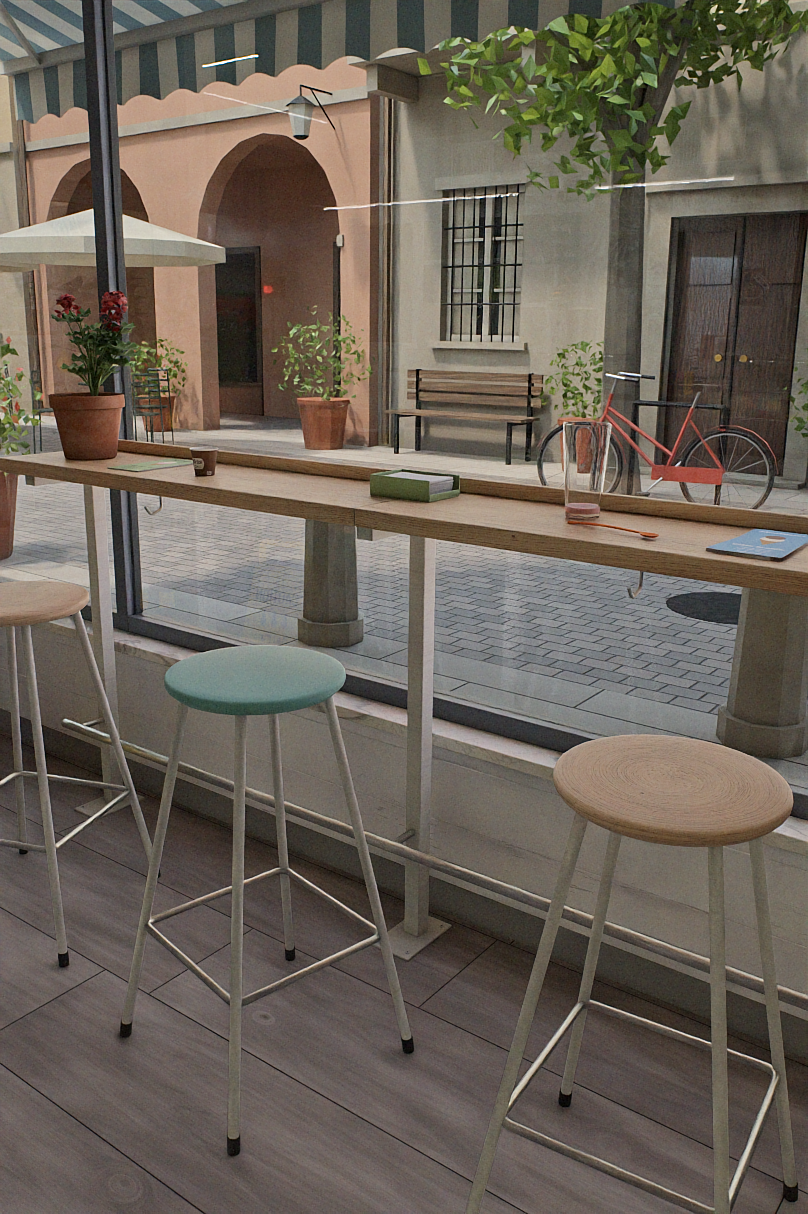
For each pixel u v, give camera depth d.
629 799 1.297
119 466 2.394
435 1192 1.621
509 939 2.303
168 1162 1.673
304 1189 1.623
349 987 2.128
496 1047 1.954
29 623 2.118
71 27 4.566
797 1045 1.934
